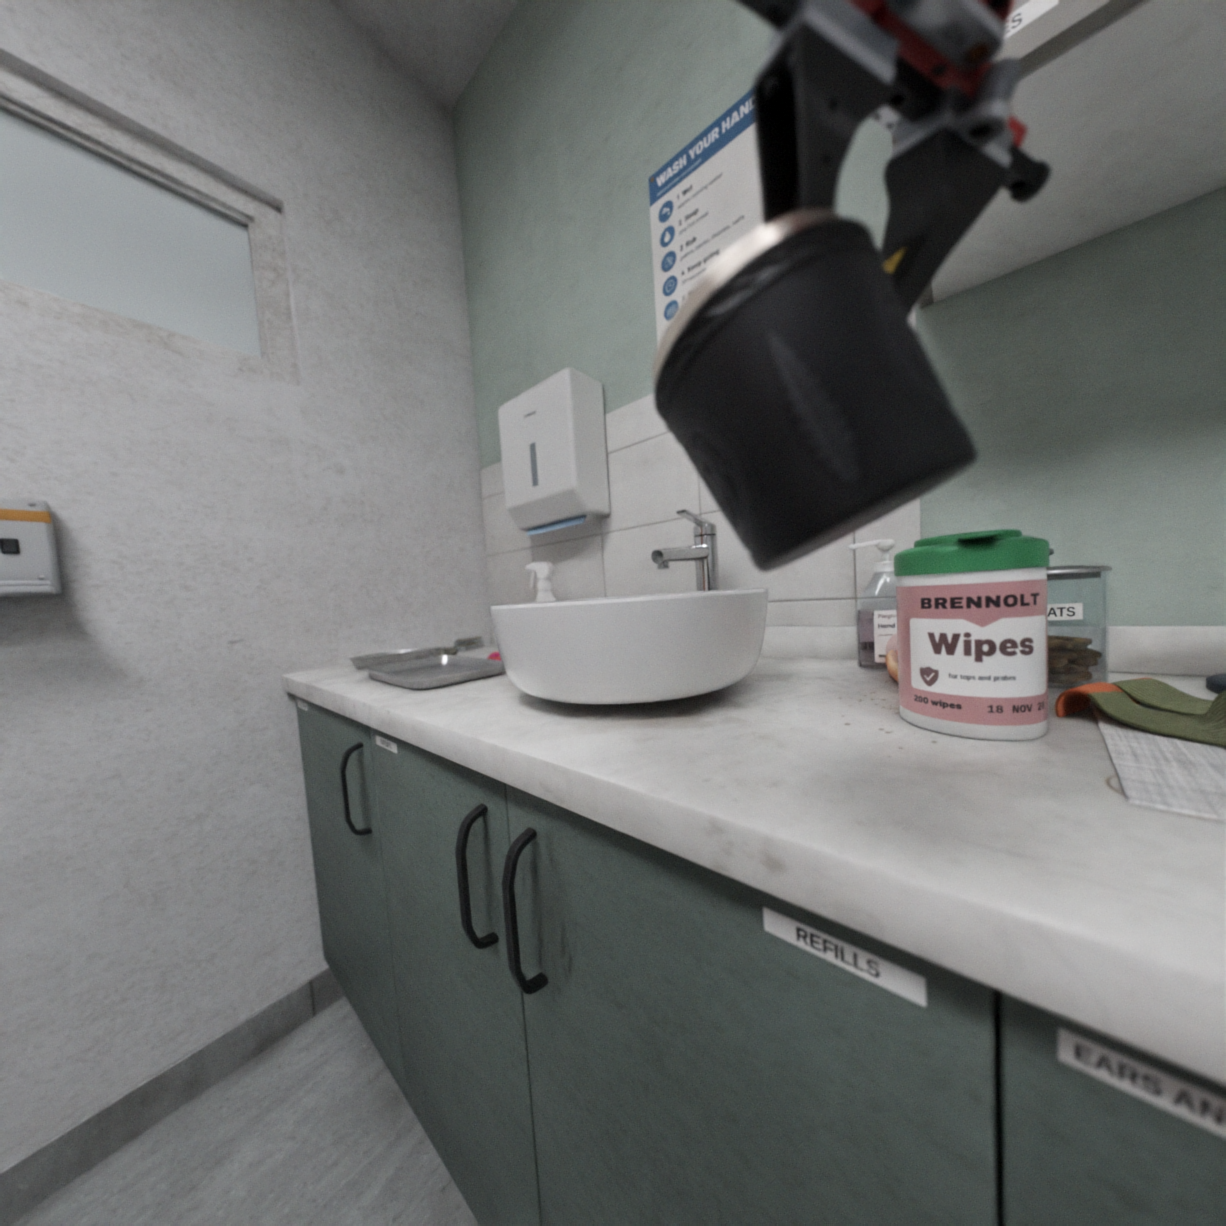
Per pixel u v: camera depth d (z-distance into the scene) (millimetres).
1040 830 226
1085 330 543
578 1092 413
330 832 926
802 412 137
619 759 360
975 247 531
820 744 365
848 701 488
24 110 780
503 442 1136
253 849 982
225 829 946
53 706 770
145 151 886
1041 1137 189
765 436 145
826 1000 247
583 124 1040
